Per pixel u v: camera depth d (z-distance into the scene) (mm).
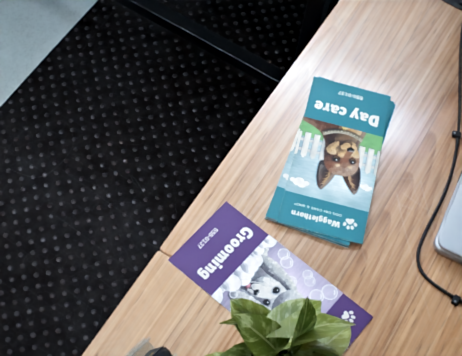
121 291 1945
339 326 755
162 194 2071
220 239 987
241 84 2241
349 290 970
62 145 2115
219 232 991
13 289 1926
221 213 1003
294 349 754
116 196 2059
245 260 977
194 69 2253
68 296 1930
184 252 976
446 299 973
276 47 2308
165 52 2273
